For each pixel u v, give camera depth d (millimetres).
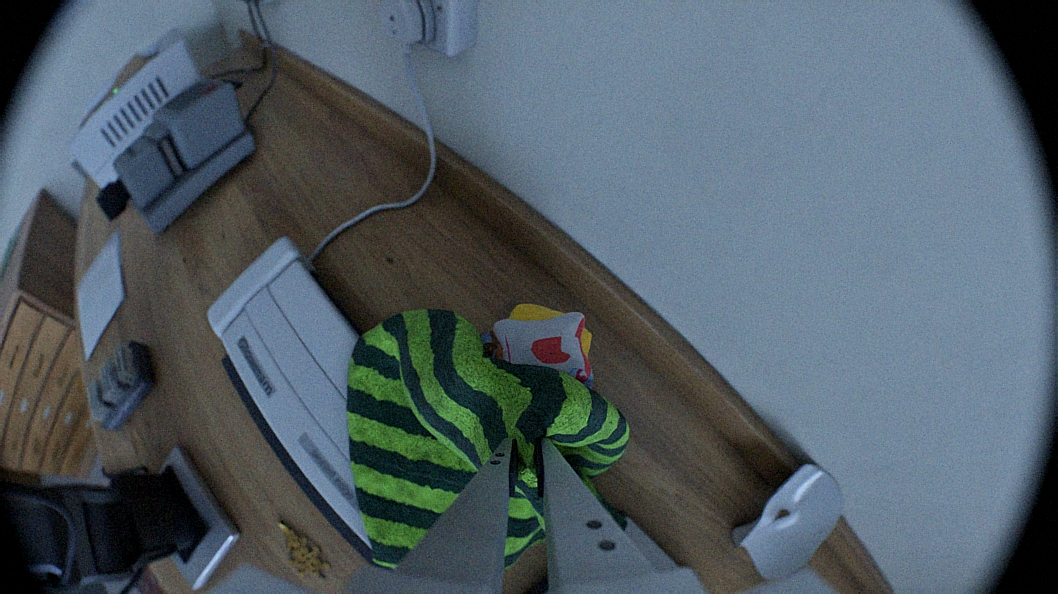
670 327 301
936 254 74
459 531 64
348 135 419
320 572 221
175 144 250
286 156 393
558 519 69
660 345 306
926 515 116
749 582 258
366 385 221
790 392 230
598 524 65
